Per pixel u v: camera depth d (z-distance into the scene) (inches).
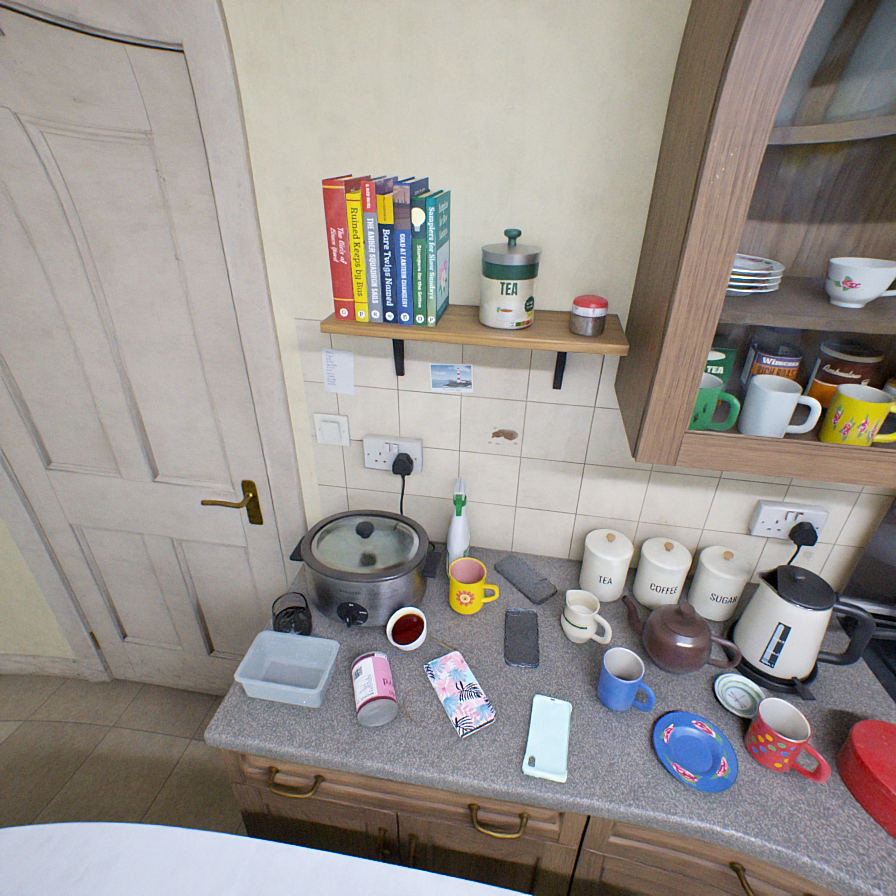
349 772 39.30
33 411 57.44
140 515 62.24
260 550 62.02
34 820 67.19
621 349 35.62
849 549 49.21
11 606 75.28
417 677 42.90
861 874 33.68
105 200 44.47
